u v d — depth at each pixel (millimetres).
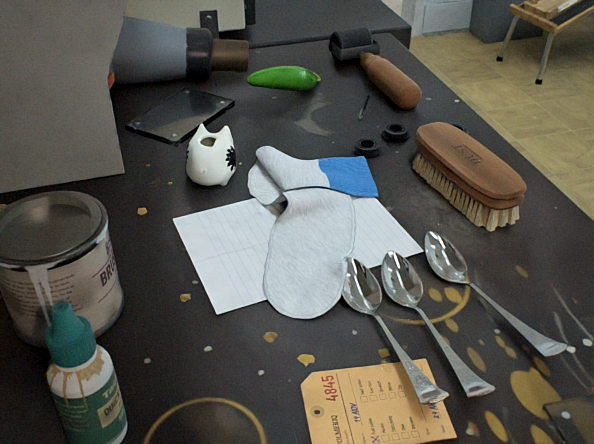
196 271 521
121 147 674
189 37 759
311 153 663
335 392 426
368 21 954
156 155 661
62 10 531
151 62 749
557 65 2978
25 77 553
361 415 412
